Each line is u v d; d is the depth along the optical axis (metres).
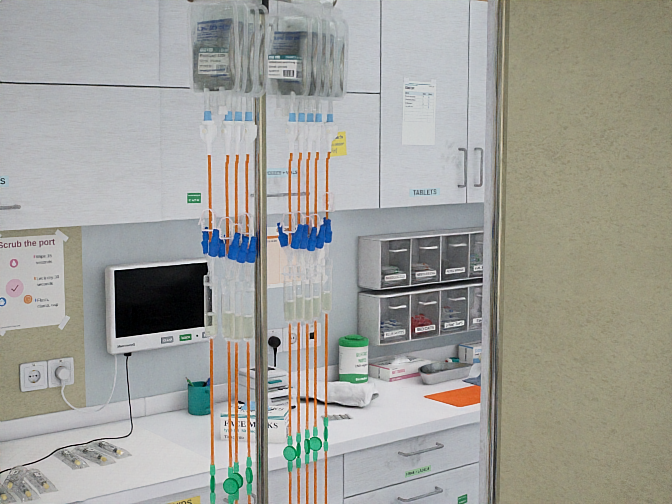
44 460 2.914
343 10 3.322
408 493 3.337
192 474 2.806
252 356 3.634
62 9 2.742
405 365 3.891
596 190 1.599
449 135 3.653
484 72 3.730
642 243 1.541
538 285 1.702
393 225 3.976
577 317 1.644
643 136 1.527
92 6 2.792
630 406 1.577
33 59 2.707
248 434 1.541
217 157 3.087
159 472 2.817
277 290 3.674
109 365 3.302
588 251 1.619
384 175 3.488
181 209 3.029
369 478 3.229
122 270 3.189
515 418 1.761
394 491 3.298
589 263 1.619
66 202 2.796
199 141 3.045
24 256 3.099
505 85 1.437
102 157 2.849
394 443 3.280
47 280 3.150
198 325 3.369
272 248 3.643
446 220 4.144
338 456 3.144
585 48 1.597
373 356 3.974
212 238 1.430
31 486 2.702
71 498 2.616
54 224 2.781
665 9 1.484
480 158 3.756
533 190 1.697
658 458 1.544
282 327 3.701
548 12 1.648
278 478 3.014
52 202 2.772
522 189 1.715
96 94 2.822
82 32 2.782
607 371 1.606
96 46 2.810
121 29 2.849
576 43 1.610
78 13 2.770
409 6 3.488
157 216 2.967
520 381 1.747
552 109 1.655
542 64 1.664
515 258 1.737
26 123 2.710
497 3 1.428
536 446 1.729
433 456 3.390
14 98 2.685
